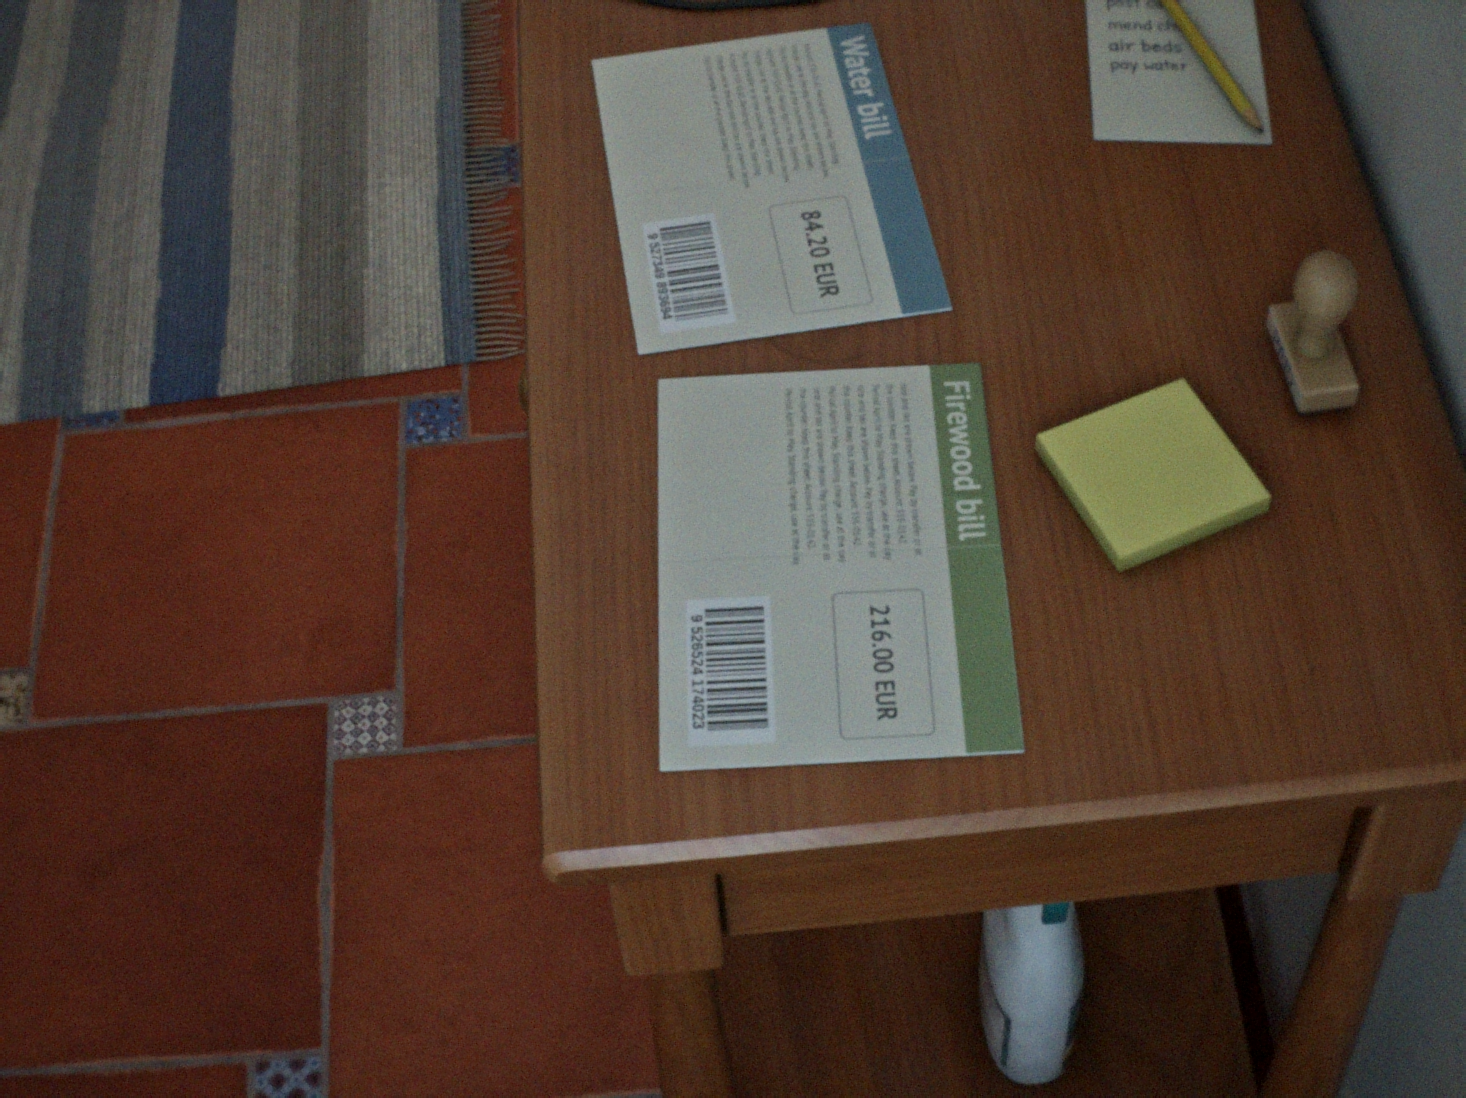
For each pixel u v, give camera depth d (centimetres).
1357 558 101.6
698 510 104.8
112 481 207.4
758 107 120.4
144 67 240.6
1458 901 116.0
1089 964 153.7
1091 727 97.1
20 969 178.2
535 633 101.8
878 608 101.1
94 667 195.3
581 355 110.9
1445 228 108.7
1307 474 104.5
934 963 154.4
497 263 220.6
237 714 191.8
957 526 103.5
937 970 154.0
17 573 201.7
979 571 102.0
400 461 207.3
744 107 120.4
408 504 204.1
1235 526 103.0
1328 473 104.5
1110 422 105.5
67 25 245.7
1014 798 95.3
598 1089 170.4
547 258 114.8
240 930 179.6
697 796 96.1
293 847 183.9
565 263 114.6
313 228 224.5
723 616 101.3
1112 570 101.9
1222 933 154.6
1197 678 98.3
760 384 109.0
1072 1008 141.1
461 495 204.4
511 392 211.2
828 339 110.7
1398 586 100.6
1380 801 96.0
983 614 100.7
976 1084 149.0
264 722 191.2
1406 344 108.9
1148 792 95.1
